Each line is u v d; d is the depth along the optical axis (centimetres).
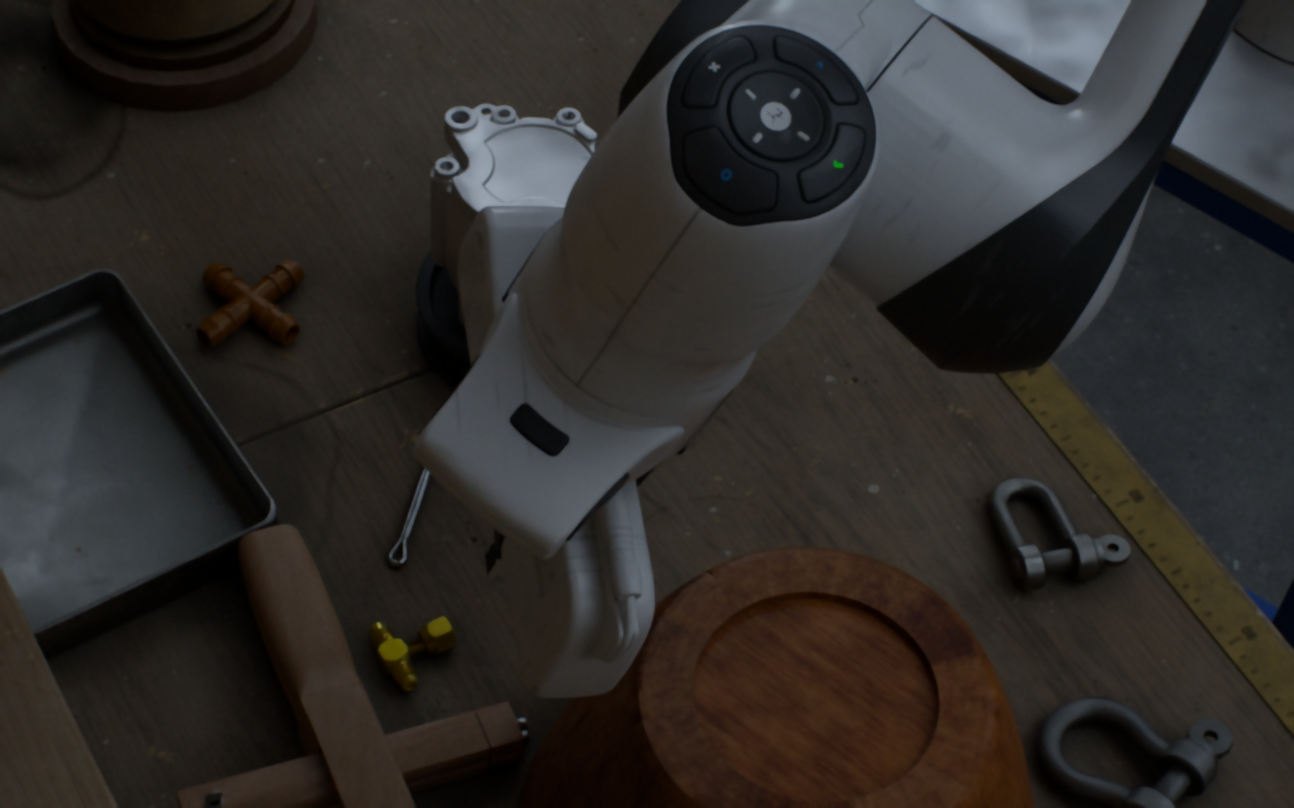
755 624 101.0
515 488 82.6
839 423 126.5
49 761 72.3
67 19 139.6
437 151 137.3
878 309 85.2
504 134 121.3
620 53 143.6
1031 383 129.0
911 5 83.2
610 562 87.0
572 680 90.9
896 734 98.0
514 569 93.2
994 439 126.5
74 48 138.0
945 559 121.3
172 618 116.0
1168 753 112.0
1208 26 81.7
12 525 118.3
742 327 77.8
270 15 139.0
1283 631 157.7
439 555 119.5
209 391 125.1
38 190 133.6
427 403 125.6
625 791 97.4
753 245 74.0
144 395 124.2
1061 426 127.2
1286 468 242.0
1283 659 118.4
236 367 126.3
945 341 83.0
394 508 121.1
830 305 131.7
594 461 83.3
